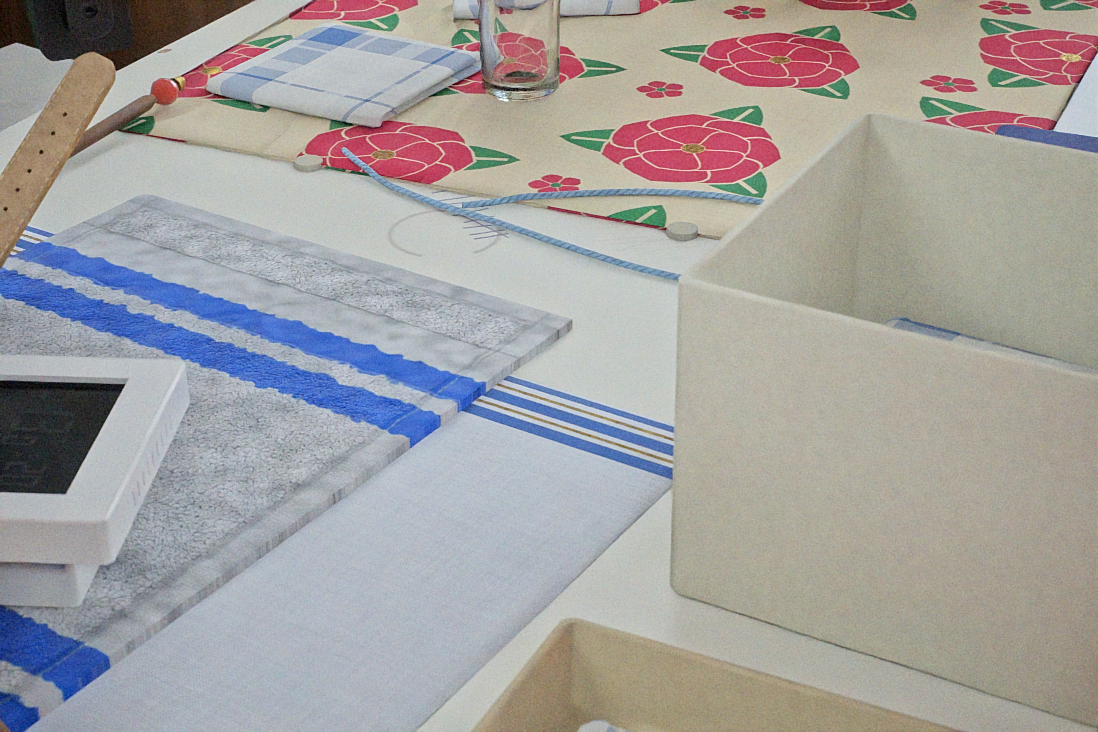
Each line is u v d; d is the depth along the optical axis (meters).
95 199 0.774
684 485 0.512
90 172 0.798
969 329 0.597
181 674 0.502
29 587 0.518
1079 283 0.571
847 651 0.509
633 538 0.556
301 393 0.624
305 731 0.481
